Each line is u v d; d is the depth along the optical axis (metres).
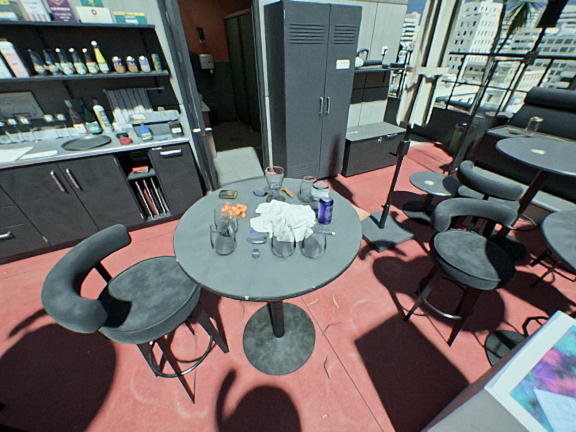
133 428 1.249
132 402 1.339
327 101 2.789
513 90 3.368
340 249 0.892
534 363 0.725
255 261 0.841
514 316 1.773
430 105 1.706
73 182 2.000
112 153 2.019
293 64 2.394
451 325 1.714
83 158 1.944
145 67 2.090
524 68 3.207
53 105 2.119
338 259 0.851
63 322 0.718
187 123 2.682
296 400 1.350
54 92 2.079
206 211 1.087
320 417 1.290
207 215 1.062
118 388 1.392
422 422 1.275
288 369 1.467
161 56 2.275
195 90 1.849
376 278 2.051
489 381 0.700
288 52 2.314
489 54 3.736
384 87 3.653
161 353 1.549
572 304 1.857
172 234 2.503
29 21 1.657
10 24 1.670
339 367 1.489
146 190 2.544
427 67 1.564
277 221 0.974
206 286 0.756
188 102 2.578
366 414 1.301
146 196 2.428
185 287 1.030
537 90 2.959
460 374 1.461
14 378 1.431
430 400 1.354
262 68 2.720
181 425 1.260
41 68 1.826
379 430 1.248
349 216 1.062
